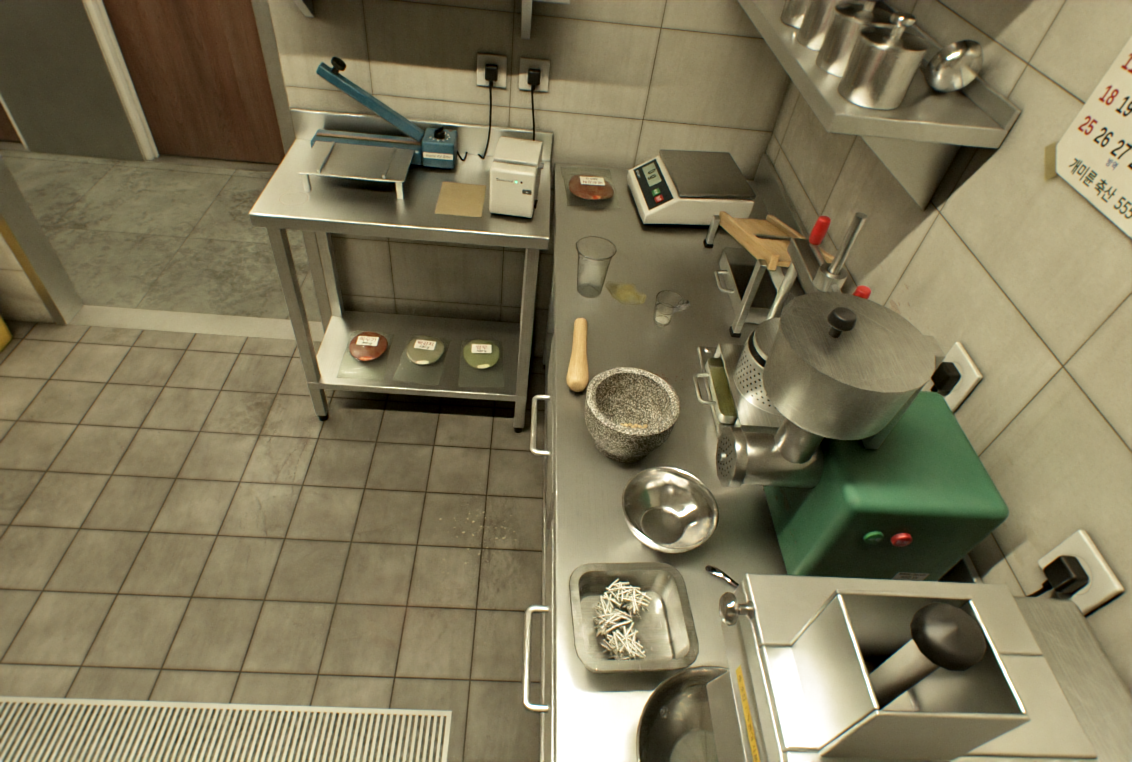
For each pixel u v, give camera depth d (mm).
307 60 1792
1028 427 912
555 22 1721
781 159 1856
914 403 990
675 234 1762
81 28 2924
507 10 1701
